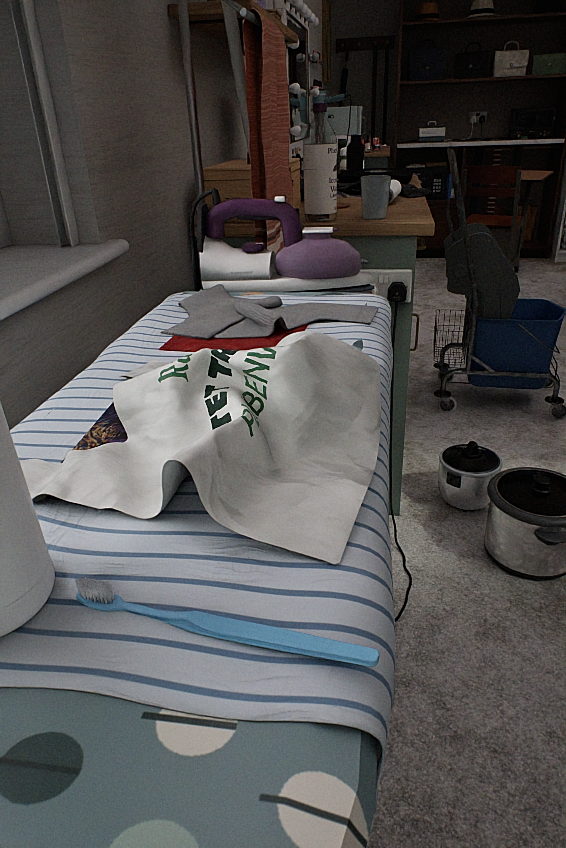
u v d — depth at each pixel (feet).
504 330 7.654
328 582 1.176
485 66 14.664
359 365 1.707
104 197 3.644
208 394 1.588
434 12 14.408
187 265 5.220
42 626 1.103
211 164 5.800
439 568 5.493
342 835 0.797
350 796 0.841
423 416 8.200
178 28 4.770
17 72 3.243
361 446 1.623
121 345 2.450
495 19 14.007
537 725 4.074
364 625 1.101
